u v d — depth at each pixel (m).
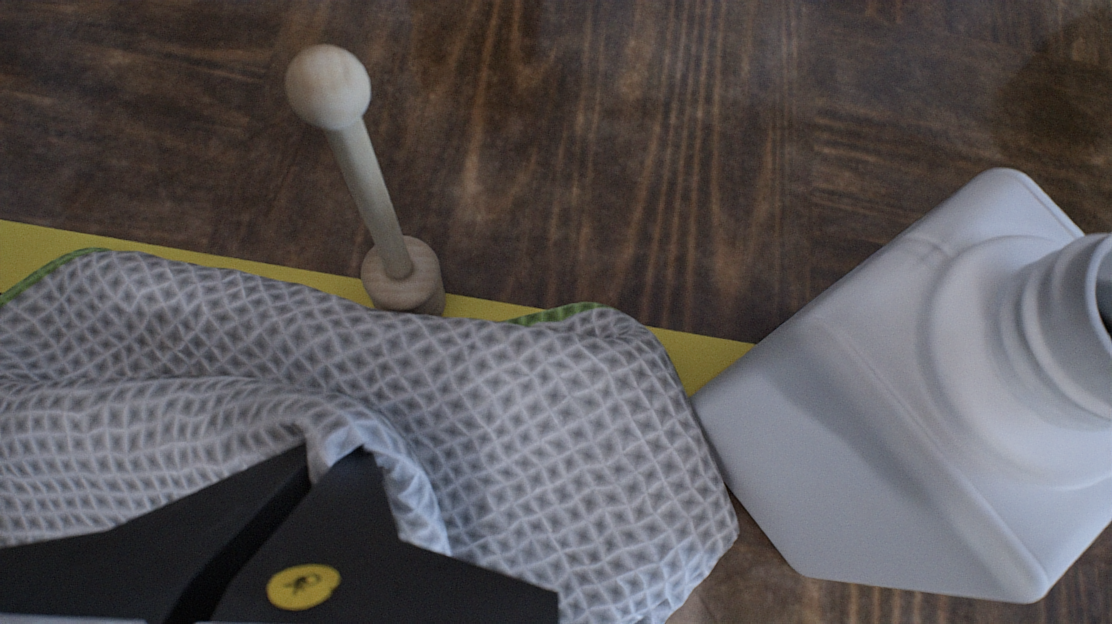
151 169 0.212
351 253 0.209
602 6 0.245
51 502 0.166
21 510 0.169
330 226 0.211
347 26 0.234
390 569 0.083
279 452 0.135
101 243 0.203
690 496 0.168
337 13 0.235
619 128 0.230
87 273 0.190
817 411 0.126
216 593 0.086
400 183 0.218
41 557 0.082
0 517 0.171
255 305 0.180
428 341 0.171
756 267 0.219
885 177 0.234
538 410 0.168
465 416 0.171
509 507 0.175
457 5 0.240
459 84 0.230
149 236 0.205
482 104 0.229
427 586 0.080
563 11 0.243
